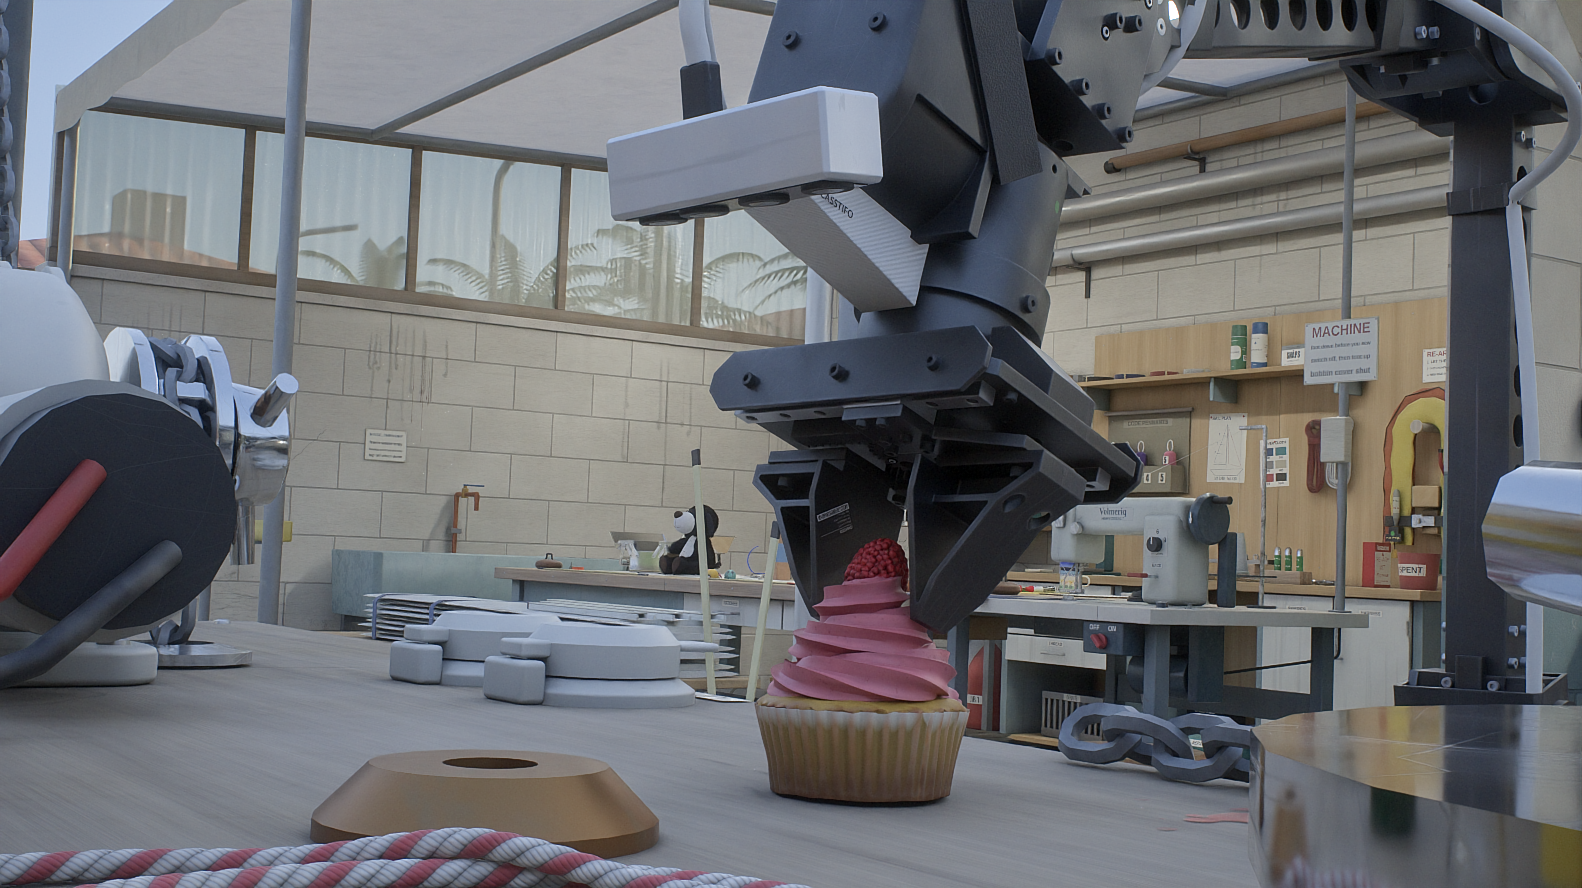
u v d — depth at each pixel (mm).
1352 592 6483
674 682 855
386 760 450
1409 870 93
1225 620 4468
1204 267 7941
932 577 537
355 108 8227
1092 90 594
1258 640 6858
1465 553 968
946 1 542
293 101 5464
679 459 9678
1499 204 959
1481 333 970
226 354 8309
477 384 9018
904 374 533
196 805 484
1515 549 149
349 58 7215
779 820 496
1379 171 7211
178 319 8190
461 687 909
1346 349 4821
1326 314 7351
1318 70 7432
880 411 539
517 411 9140
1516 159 970
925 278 566
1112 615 4422
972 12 547
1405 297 7070
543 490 9211
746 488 9918
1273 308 7607
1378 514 7079
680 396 9692
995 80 555
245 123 8335
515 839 377
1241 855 468
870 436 555
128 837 430
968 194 555
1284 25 754
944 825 499
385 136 8701
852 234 541
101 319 8000
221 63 7336
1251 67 7502
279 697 815
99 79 7347
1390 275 7134
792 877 409
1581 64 969
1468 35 875
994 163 559
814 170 489
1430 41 878
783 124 496
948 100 542
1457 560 971
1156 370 8107
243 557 1065
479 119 8430
